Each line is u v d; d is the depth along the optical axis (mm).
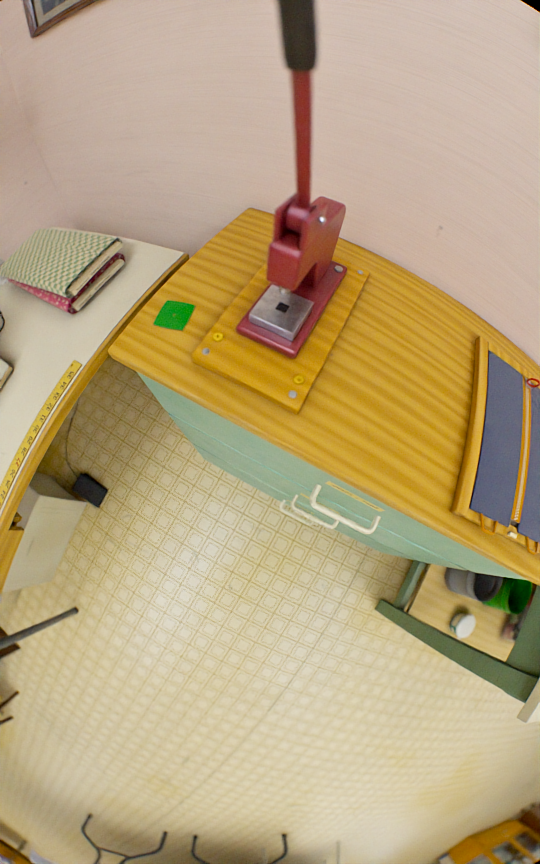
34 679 828
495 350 379
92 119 306
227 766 772
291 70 66
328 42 113
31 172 435
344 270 378
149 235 680
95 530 1090
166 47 142
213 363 342
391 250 429
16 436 445
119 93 241
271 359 347
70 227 727
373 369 370
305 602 1050
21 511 771
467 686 894
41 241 508
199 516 1132
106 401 1250
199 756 787
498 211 241
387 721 862
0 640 496
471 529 314
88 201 598
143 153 403
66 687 846
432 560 615
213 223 561
